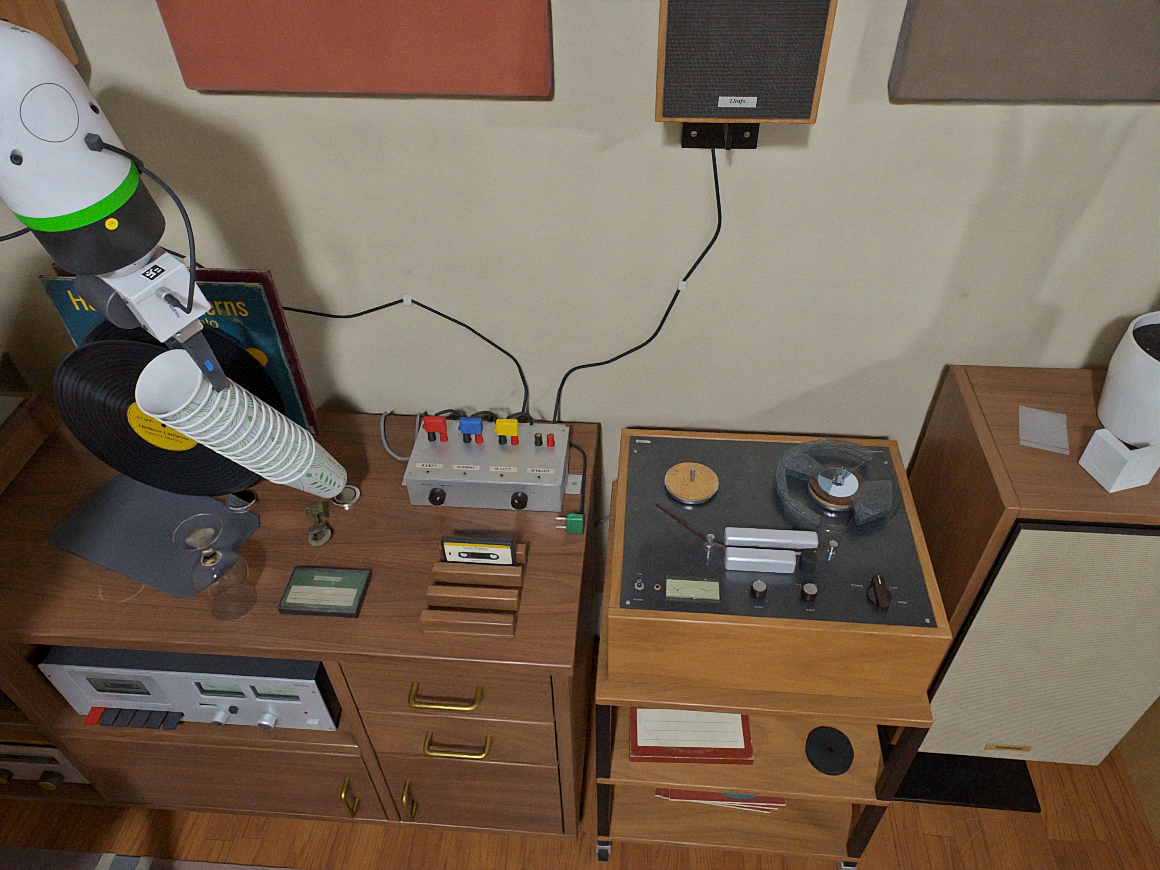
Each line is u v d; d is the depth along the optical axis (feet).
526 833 4.826
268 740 4.317
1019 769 5.457
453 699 3.838
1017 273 3.996
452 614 3.585
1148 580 3.554
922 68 3.261
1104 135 3.527
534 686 3.697
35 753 4.768
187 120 3.827
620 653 3.695
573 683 3.971
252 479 4.141
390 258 4.236
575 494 4.235
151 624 3.716
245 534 4.069
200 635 3.668
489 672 3.649
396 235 4.141
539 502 4.110
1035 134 3.546
